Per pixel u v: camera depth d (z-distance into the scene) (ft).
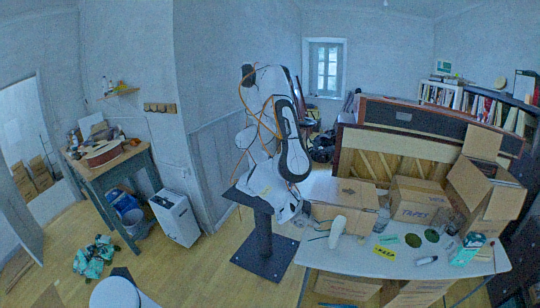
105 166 3.091
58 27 2.725
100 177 3.073
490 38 2.884
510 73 2.358
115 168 3.478
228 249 4.694
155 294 3.112
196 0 2.913
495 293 1.447
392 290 2.654
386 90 11.351
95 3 2.916
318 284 3.263
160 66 3.185
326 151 9.082
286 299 3.373
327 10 10.137
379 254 1.921
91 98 5.169
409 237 2.036
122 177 3.698
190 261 4.210
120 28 3.075
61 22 2.742
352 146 3.188
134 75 3.585
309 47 13.144
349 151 3.251
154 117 3.920
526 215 1.679
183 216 4.290
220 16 3.829
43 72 2.930
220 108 4.823
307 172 1.645
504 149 1.747
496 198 1.244
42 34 2.082
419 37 8.530
